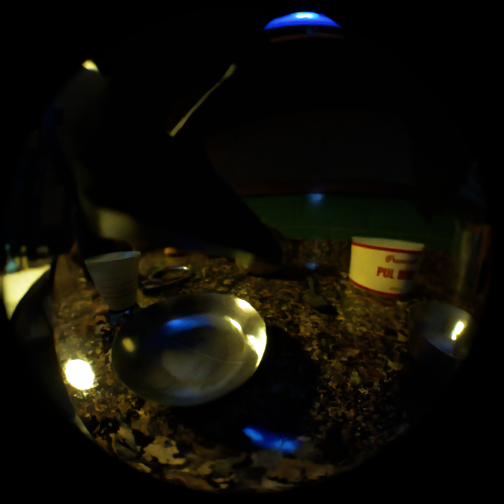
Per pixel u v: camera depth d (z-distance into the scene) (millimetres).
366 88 164
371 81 136
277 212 410
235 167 447
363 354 80
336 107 266
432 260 214
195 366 75
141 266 300
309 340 105
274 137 376
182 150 50
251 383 70
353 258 211
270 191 402
